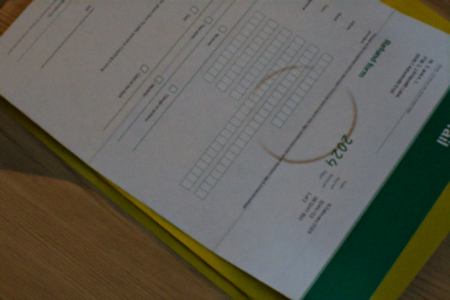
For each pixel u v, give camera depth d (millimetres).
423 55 683
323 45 697
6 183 671
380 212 632
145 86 687
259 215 649
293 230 638
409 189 635
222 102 682
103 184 669
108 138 674
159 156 668
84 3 696
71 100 677
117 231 657
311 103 681
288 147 668
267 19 706
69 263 649
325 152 662
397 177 641
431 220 648
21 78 675
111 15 697
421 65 679
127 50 692
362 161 652
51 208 664
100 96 681
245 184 659
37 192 668
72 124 673
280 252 632
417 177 638
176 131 675
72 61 684
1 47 678
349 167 652
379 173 645
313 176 655
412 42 690
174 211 654
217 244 644
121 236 655
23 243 655
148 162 667
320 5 710
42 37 685
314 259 625
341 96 680
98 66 686
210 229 649
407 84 674
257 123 676
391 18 703
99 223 659
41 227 659
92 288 642
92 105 679
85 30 691
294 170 660
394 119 663
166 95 685
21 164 676
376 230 626
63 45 686
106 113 679
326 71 689
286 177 659
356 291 609
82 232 657
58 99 676
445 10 714
